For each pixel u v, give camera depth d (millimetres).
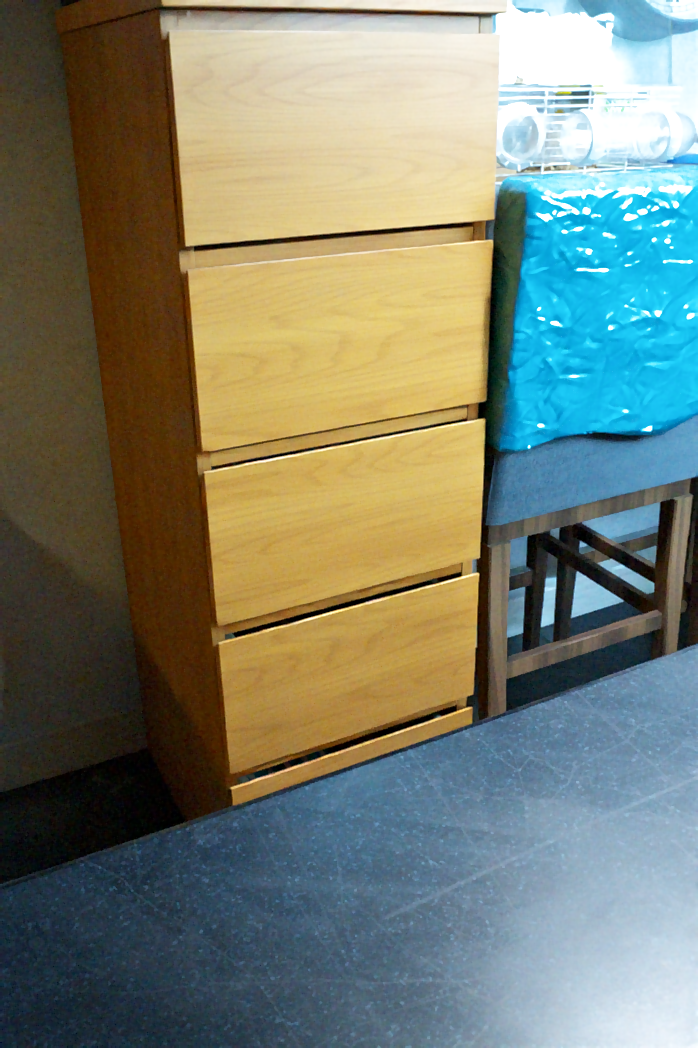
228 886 290
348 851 302
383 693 1351
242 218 1011
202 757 1393
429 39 1034
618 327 1239
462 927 274
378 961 264
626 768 337
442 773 336
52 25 1299
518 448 1269
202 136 961
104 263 1321
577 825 311
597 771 336
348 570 1244
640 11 1612
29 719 1668
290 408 1119
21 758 1673
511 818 315
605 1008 249
